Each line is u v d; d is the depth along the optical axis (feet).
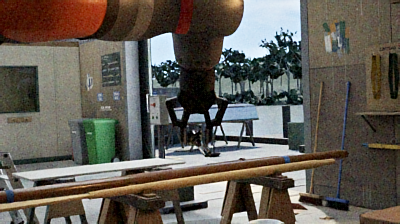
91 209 20.442
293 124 40.372
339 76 19.323
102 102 36.777
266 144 45.852
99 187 8.730
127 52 33.577
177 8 3.231
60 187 8.408
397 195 17.538
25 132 37.788
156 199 8.385
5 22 2.524
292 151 39.110
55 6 2.518
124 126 34.114
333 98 19.607
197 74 3.738
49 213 13.296
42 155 38.417
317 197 19.279
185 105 3.898
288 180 9.765
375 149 18.174
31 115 38.003
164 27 3.259
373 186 18.315
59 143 39.040
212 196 22.169
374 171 18.251
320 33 19.980
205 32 3.562
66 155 39.335
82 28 2.707
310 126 20.622
